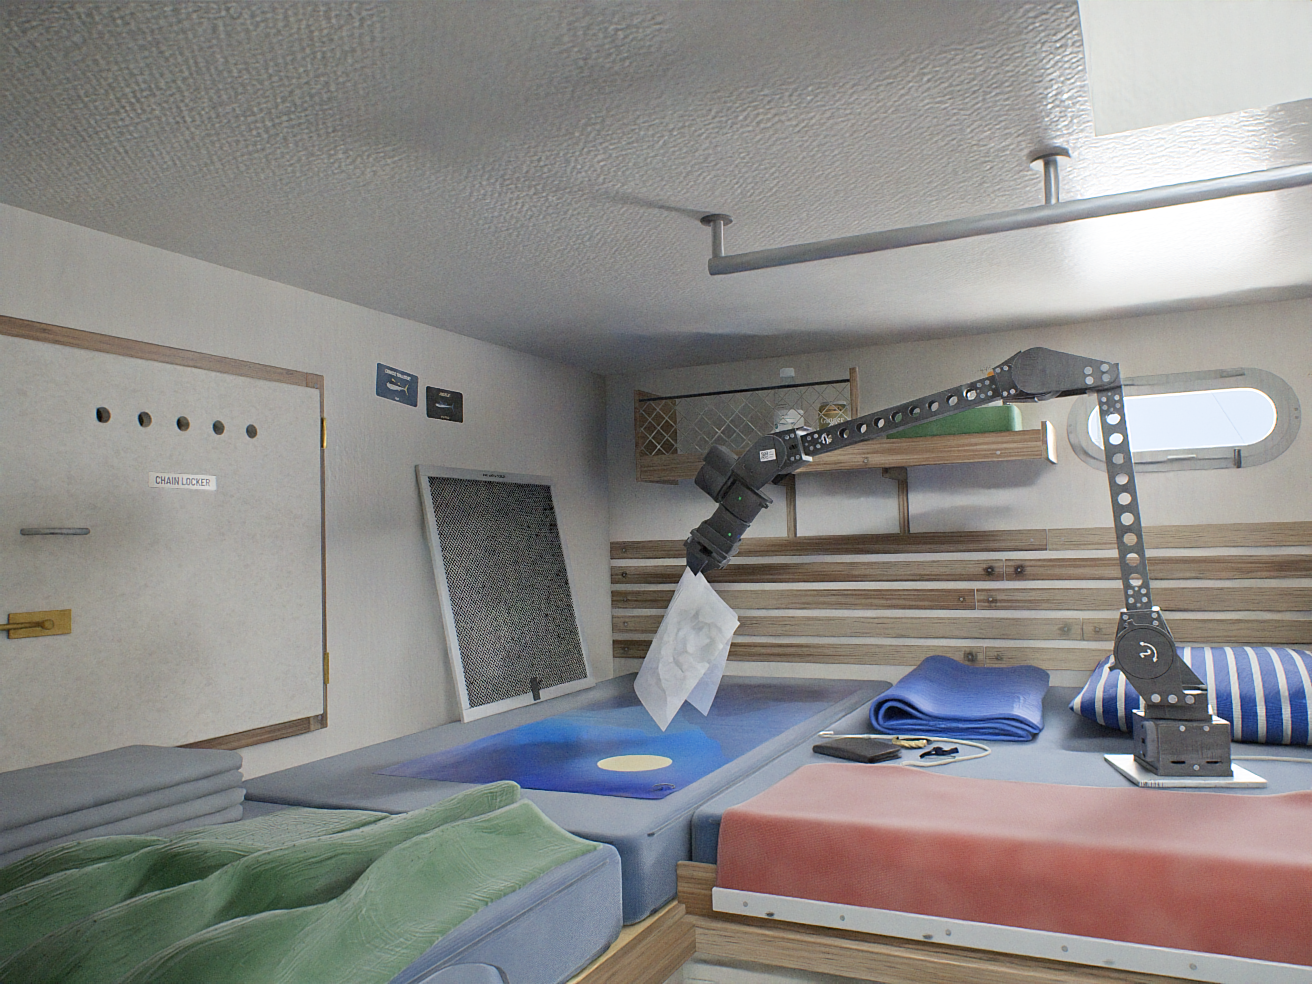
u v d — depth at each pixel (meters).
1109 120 1.109
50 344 1.238
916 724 1.601
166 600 1.367
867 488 2.292
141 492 1.341
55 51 0.864
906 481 2.237
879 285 1.744
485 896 0.904
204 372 1.440
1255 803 1.150
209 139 1.056
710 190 1.250
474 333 2.043
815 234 1.442
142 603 1.334
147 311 1.401
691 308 1.877
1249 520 1.962
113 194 1.207
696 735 1.654
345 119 1.016
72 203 1.234
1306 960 0.900
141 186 1.184
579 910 0.977
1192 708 1.273
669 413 2.465
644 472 2.301
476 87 0.953
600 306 1.842
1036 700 1.733
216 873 0.805
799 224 1.395
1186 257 1.619
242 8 0.804
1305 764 1.340
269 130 1.037
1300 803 1.135
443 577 1.879
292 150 1.090
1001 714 1.548
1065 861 0.999
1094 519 2.083
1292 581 1.928
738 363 2.440
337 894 0.878
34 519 1.210
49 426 1.232
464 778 1.390
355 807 1.262
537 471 2.286
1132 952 0.954
